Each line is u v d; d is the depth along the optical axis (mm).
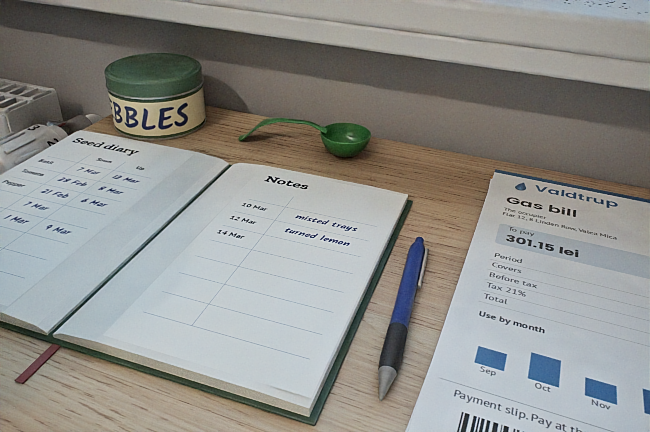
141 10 520
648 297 354
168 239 381
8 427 266
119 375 294
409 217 426
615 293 357
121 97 504
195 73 517
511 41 420
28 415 272
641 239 407
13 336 314
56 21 637
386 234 390
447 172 487
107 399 281
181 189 436
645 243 403
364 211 414
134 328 309
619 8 414
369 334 323
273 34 485
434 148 548
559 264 380
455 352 311
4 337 313
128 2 521
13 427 266
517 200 447
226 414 276
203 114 547
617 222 425
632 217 432
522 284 361
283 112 589
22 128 614
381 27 450
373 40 456
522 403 284
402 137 555
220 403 281
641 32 387
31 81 695
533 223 421
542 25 407
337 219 404
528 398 287
